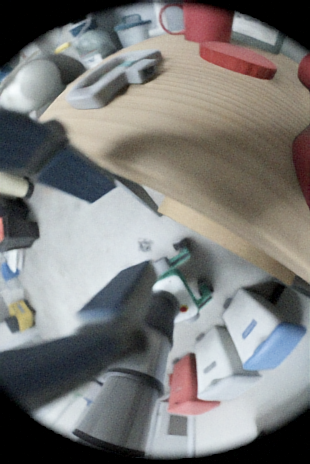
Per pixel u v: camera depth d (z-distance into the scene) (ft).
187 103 0.204
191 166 0.200
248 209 0.188
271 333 1.209
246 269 2.913
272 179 0.183
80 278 3.414
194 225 2.390
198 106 0.201
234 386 1.095
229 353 1.829
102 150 0.220
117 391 0.366
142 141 0.211
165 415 2.064
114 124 0.221
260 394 0.816
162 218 3.187
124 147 0.215
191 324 3.016
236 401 1.035
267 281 2.818
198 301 2.193
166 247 3.156
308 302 1.495
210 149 0.197
